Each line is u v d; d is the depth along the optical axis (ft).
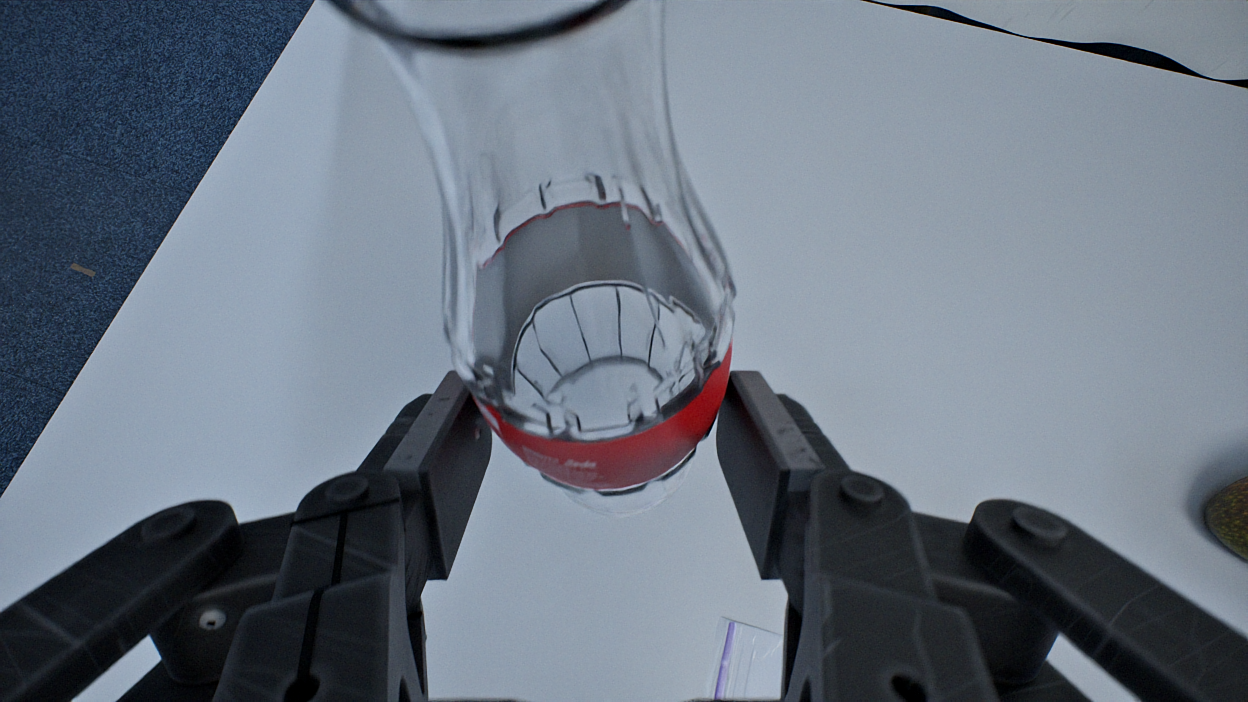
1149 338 0.990
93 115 4.034
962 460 0.929
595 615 0.863
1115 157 1.105
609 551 0.892
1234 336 0.990
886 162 1.108
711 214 1.077
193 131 3.982
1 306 3.583
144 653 0.854
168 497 0.925
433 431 0.268
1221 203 1.071
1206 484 0.913
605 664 0.843
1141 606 0.164
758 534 0.271
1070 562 0.181
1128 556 0.881
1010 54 1.186
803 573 0.226
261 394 0.977
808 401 0.962
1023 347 0.988
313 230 1.075
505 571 0.884
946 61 1.183
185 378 0.987
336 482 0.215
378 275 1.045
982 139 1.122
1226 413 0.948
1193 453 0.929
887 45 1.197
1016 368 0.976
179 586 0.179
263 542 0.212
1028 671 0.200
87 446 0.952
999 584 0.192
